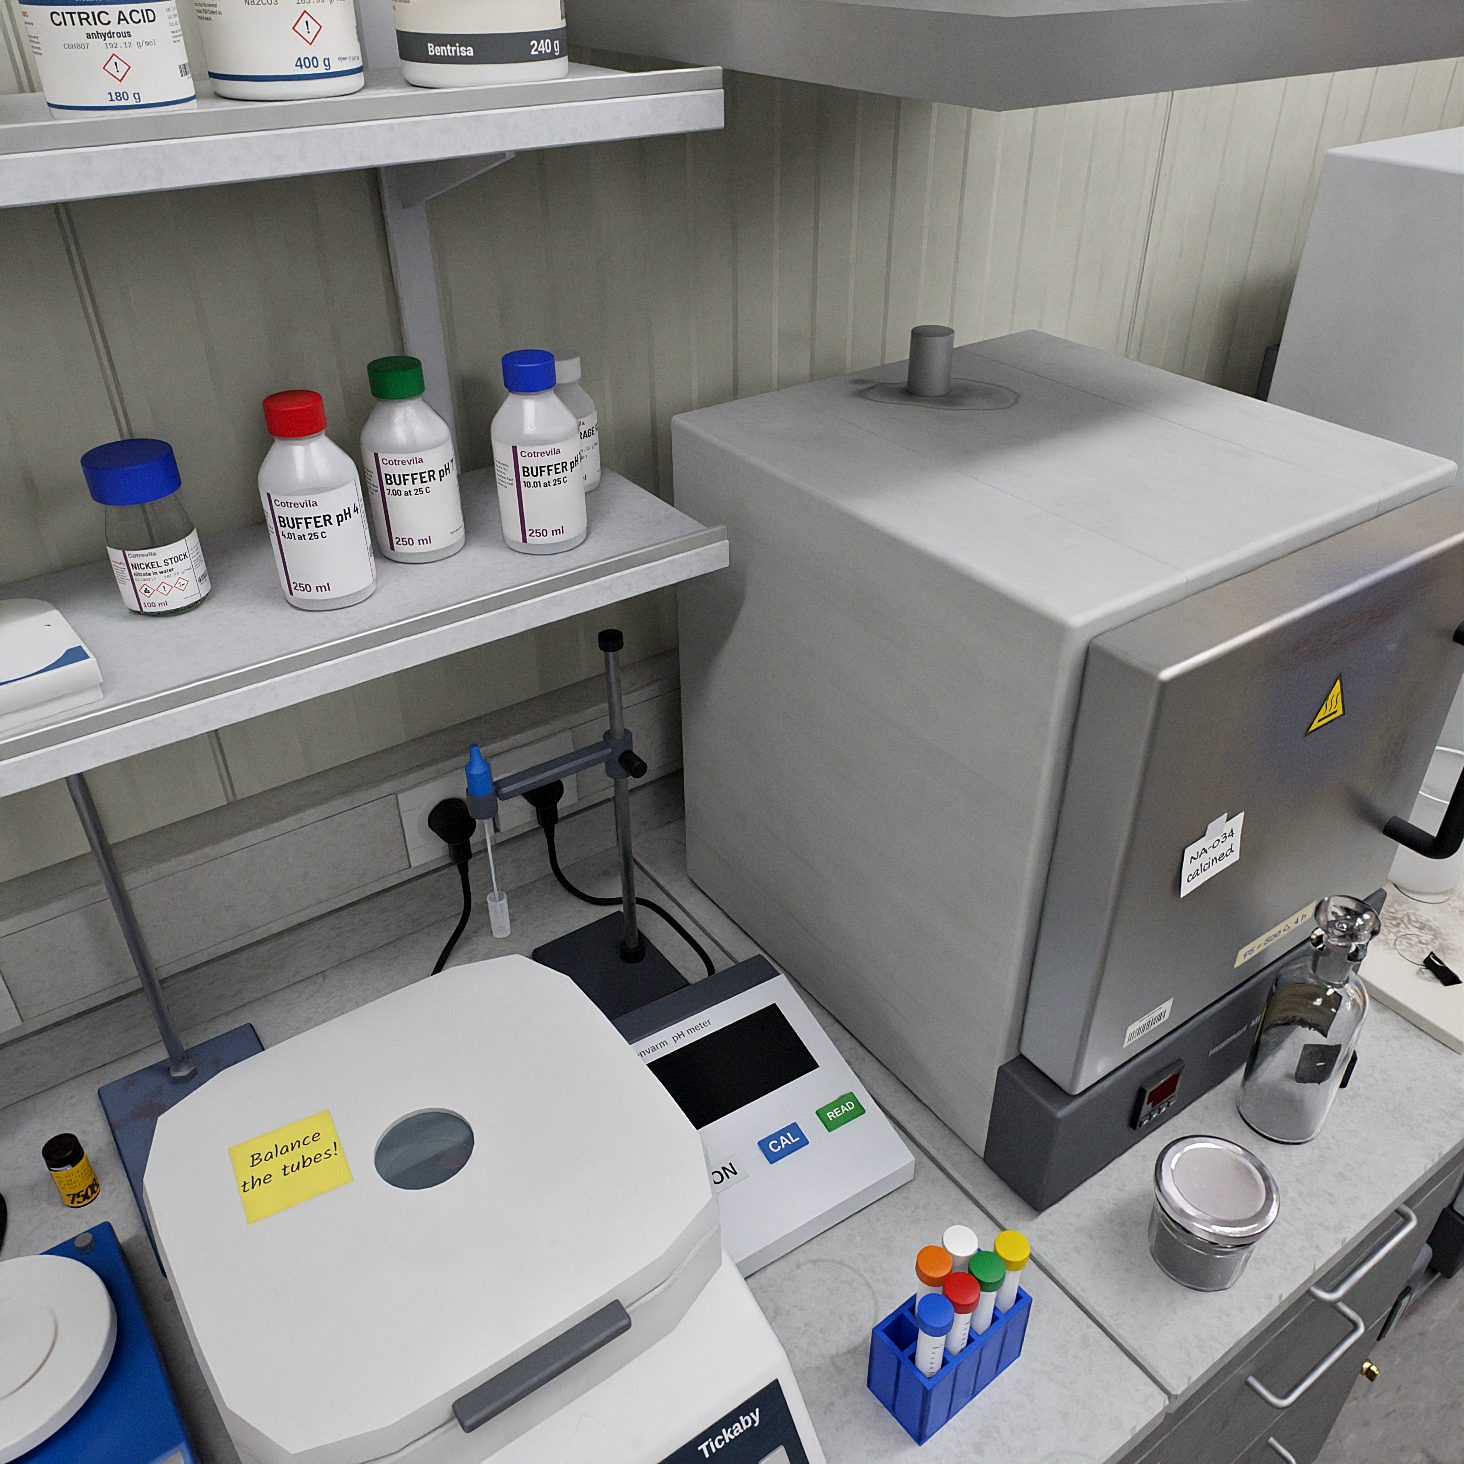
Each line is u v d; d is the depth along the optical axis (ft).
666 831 4.456
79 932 3.212
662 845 4.390
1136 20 2.063
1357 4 2.371
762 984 3.488
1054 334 4.602
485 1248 2.278
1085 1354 2.851
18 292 2.645
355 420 3.201
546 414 3.516
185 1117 2.538
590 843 4.303
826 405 3.354
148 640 2.629
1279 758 2.710
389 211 2.975
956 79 2.026
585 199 3.294
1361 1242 3.688
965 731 2.713
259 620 2.701
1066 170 4.262
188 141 1.987
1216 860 2.736
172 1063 3.430
